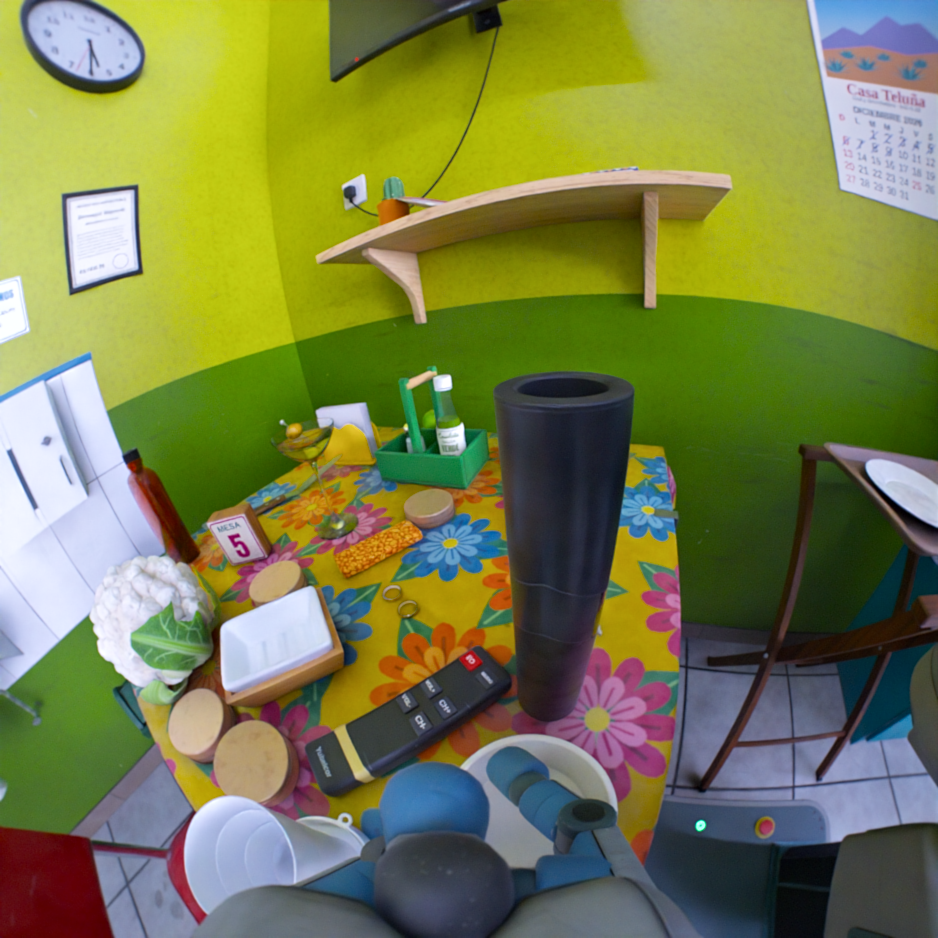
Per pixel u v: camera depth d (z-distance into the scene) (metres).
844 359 0.377
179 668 0.194
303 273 0.875
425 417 0.745
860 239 0.235
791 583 0.433
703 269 0.465
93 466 0.469
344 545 0.429
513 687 0.232
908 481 0.234
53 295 0.265
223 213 0.646
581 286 0.594
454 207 0.426
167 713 0.179
